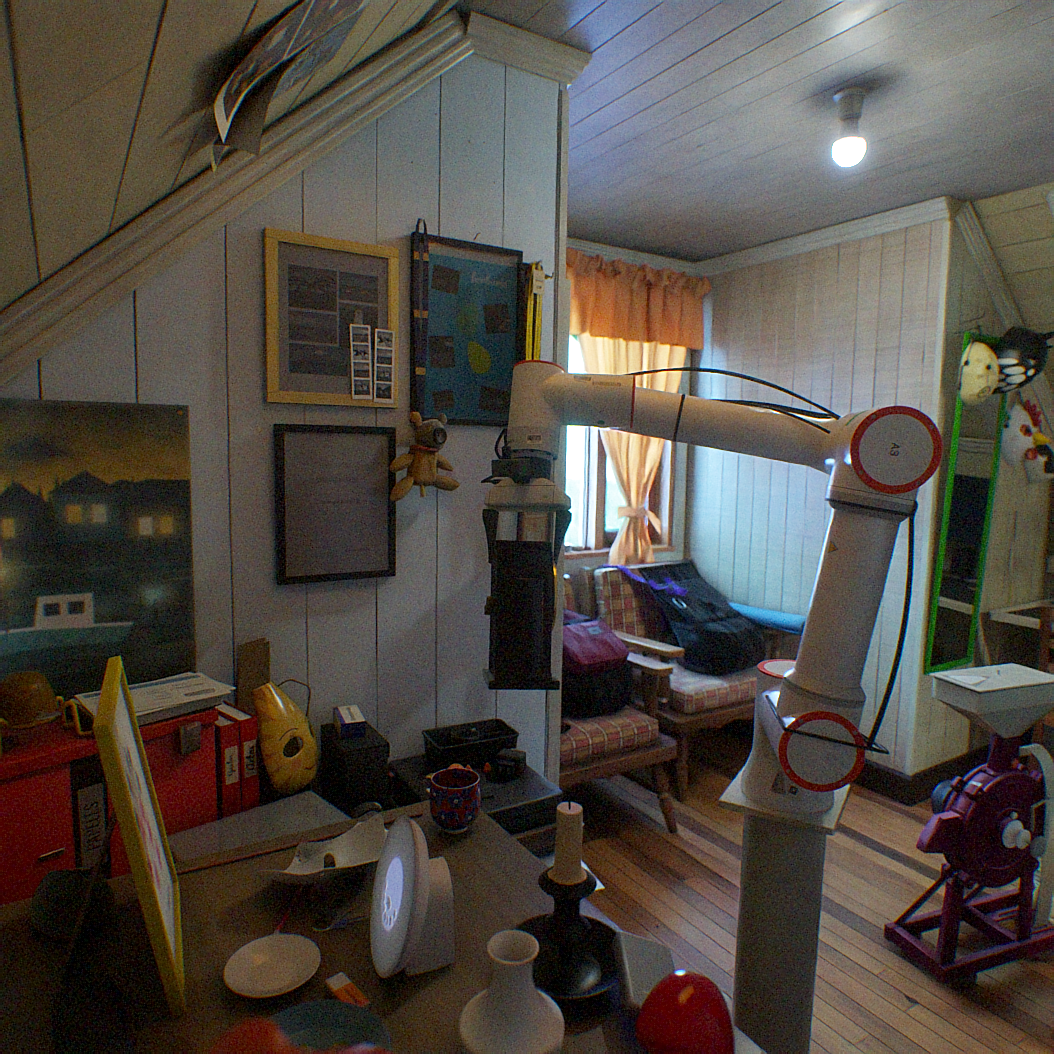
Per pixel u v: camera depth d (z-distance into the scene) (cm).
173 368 136.3
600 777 250.4
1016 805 184.5
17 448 123.5
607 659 256.8
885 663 292.3
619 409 108.3
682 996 69.2
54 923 87.0
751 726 349.1
